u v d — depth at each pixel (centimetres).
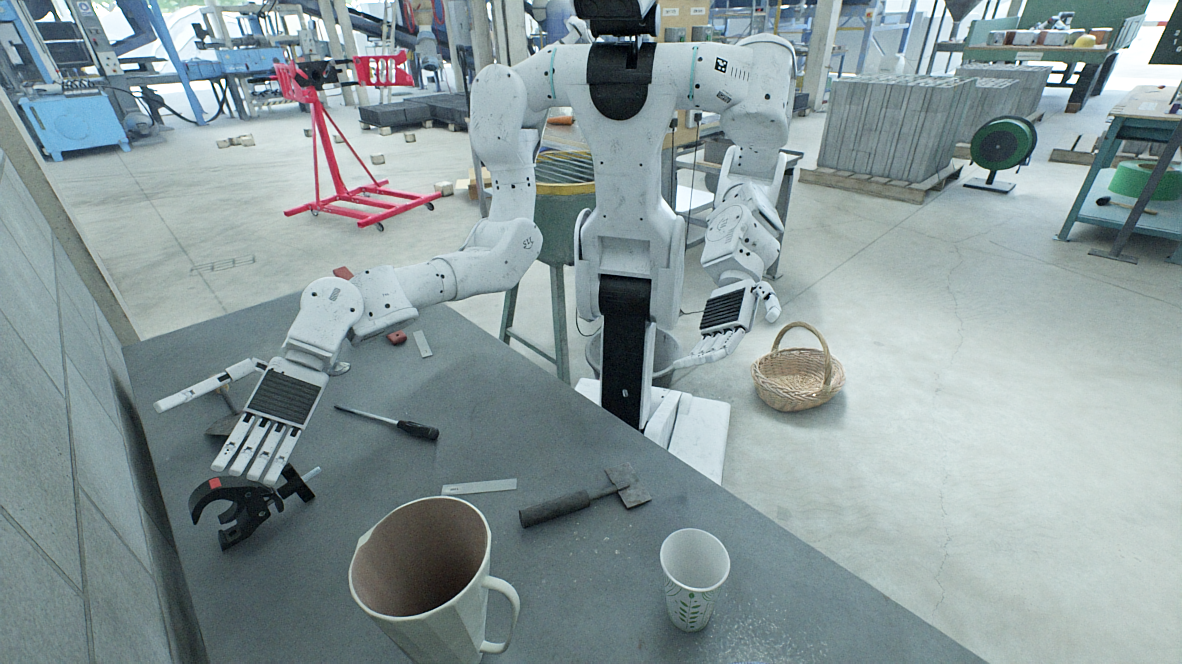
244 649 62.4
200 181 559.0
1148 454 188.8
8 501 42.7
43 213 135.1
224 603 67.5
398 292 81.2
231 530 76.0
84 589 48.2
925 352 247.8
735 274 77.2
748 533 74.3
